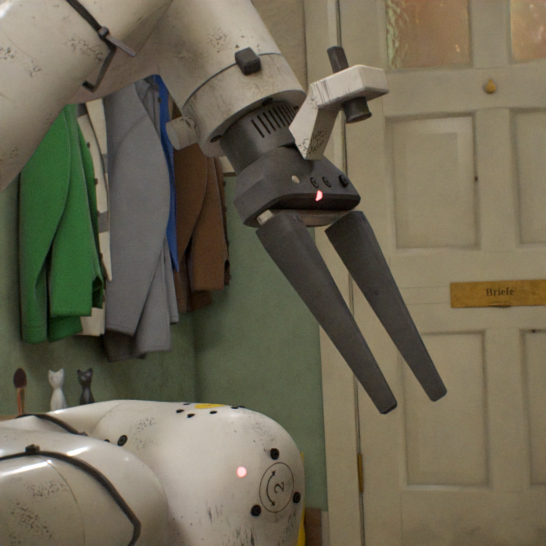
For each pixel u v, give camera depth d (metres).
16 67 0.858
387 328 0.999
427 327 4.798
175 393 4.820
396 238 4.826
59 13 0.865
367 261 1.005
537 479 4.739
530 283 4.701
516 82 4.687
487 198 4.728
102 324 4.131
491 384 4.753
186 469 0.953
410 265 4.803
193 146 4.693
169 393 4.769
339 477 4.882
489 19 4.700
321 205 0.987
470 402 4.779
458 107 4.738
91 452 0.906
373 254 1.004
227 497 0.944
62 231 3.735
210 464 0.948
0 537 0.828
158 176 4.228
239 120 0.977
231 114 0.966
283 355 4.928
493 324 4.742
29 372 3.836
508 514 4.758
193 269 4.695
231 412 0.978
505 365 4.738
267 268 4.928
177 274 4.689
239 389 4.974
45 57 0.861
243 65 0.963
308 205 0.972
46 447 0.909
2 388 3.693
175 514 0.956
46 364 3.932
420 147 4.781
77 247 3.732
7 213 3.752
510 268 4.719
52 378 3.503
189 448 0.959
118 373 4.384
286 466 0.969
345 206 1.018
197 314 5.000
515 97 4.690
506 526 4.762
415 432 4.832
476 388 4.776
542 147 4.680
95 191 3.833
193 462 0.953
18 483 0.857
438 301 4.785
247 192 0.939
